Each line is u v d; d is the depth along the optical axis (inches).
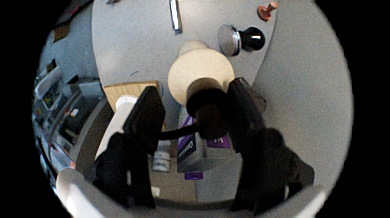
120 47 5.36
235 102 2.01
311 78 2.27
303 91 3.12
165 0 3.42
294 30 2.28
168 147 29.26
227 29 4.04
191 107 2.53
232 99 2.20
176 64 2.82
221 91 2.21
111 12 2.70
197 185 27.09
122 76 7.33
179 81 2.97
